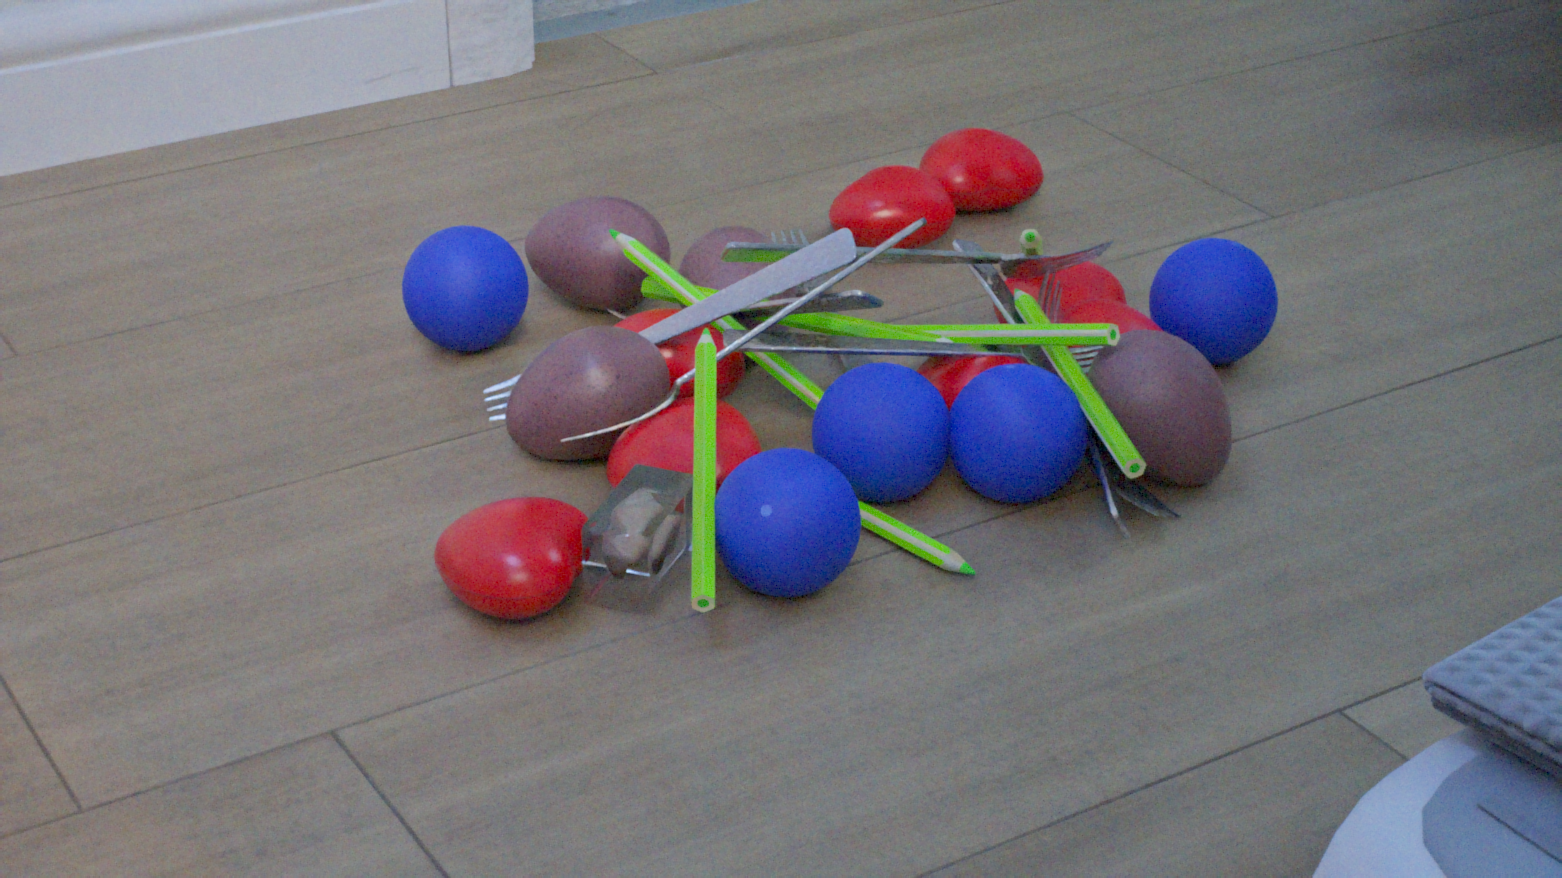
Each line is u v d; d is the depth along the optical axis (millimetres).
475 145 1504
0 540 1094
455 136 1517
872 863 898
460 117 1545
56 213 1411
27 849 903
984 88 1593
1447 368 1248
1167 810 926
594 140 1512
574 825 917
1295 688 997
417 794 933
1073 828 917
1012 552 1089
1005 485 1101
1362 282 1337
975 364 1153
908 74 1615
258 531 1102
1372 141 1516
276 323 1287
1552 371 1245
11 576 1068
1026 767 950
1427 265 1357
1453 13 1727
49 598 1052
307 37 1525
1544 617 746
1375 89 1595
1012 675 1005
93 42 1455
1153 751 959
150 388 1222
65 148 1472
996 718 978
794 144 1508
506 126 1532
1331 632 1034
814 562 1027
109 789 935
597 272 1267
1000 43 1669
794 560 1024
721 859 900
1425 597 1058
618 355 1132
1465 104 1572
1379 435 1185
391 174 1463
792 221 1405
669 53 1648
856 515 1041
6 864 895
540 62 1632
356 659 1013
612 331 1143
